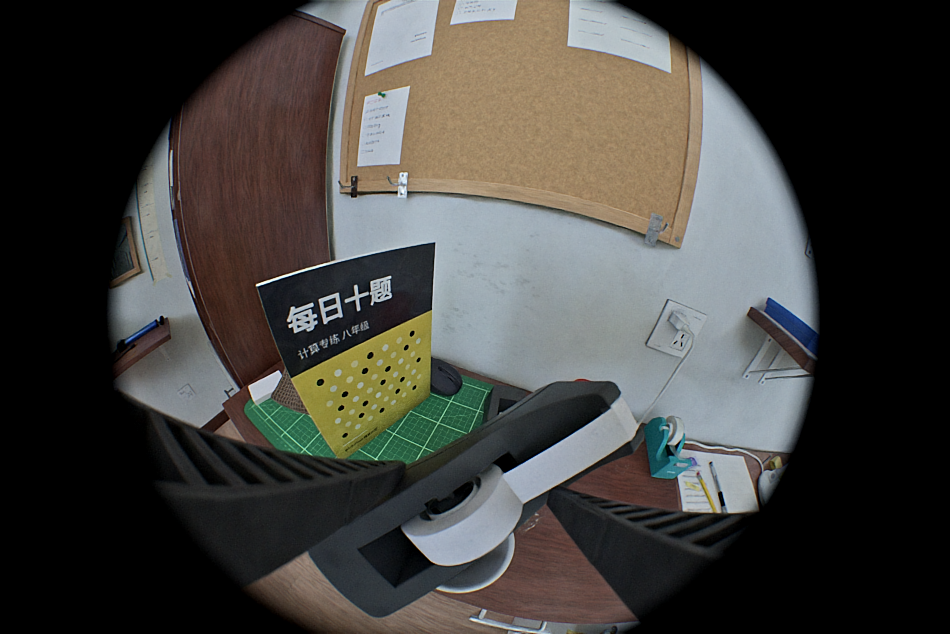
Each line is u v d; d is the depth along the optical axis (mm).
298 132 268
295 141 273
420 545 62
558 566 152
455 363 488
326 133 322
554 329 365
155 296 407
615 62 131
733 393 244
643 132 172
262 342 354
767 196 107
